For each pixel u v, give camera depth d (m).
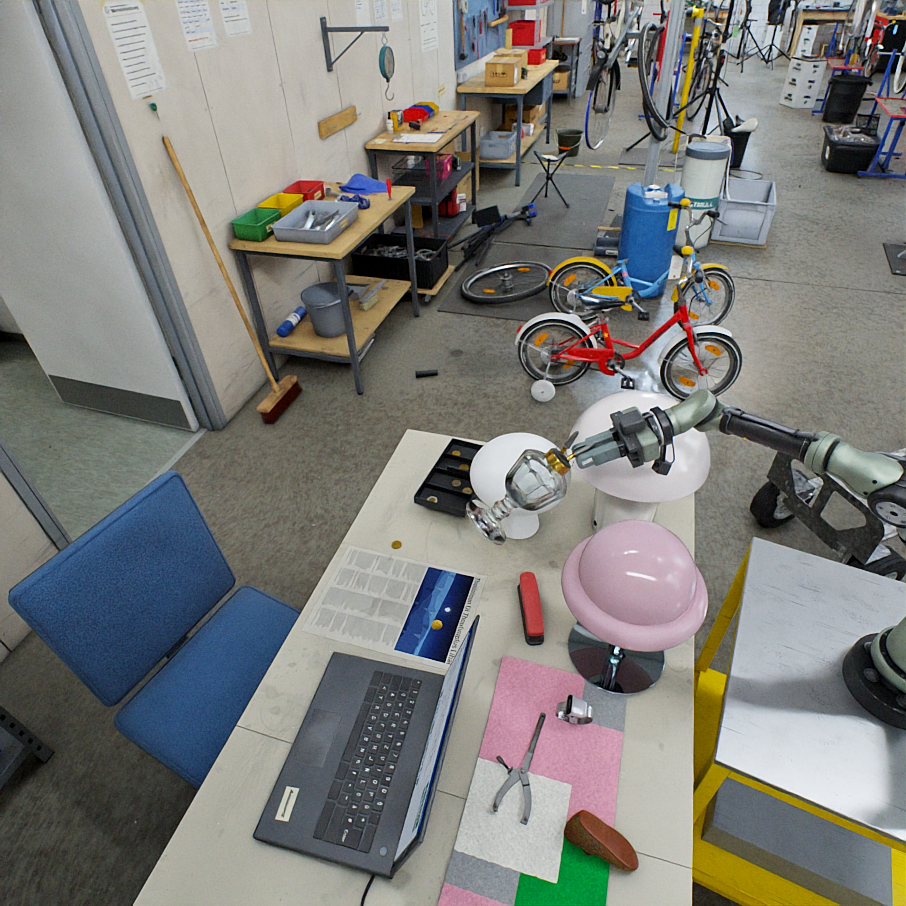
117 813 1.640
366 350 3.508
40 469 2.782
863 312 3.711
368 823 0.923
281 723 1.066
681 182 4.353
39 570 1.178
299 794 0.958
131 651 1.389
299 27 3.015
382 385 3.233
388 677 1.110
